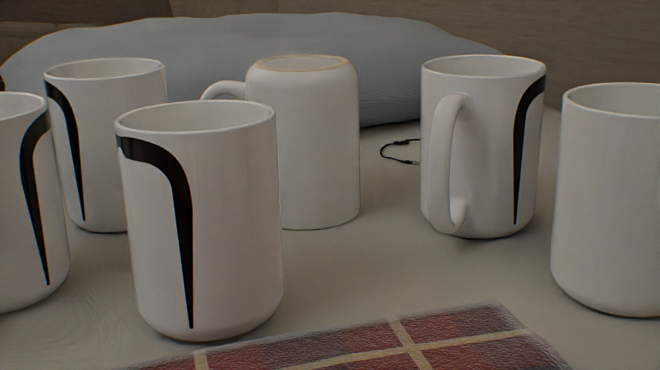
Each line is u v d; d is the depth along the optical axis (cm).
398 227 54.7
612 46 106.1
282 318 42.5
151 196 36.9
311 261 49.6
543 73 49.3
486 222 50.9
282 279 42.0
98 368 38.1
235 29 88.1
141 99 52.2
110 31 83.9
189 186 36.3
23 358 39.1
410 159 70.1
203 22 91.8
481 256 49.5
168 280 38.1
